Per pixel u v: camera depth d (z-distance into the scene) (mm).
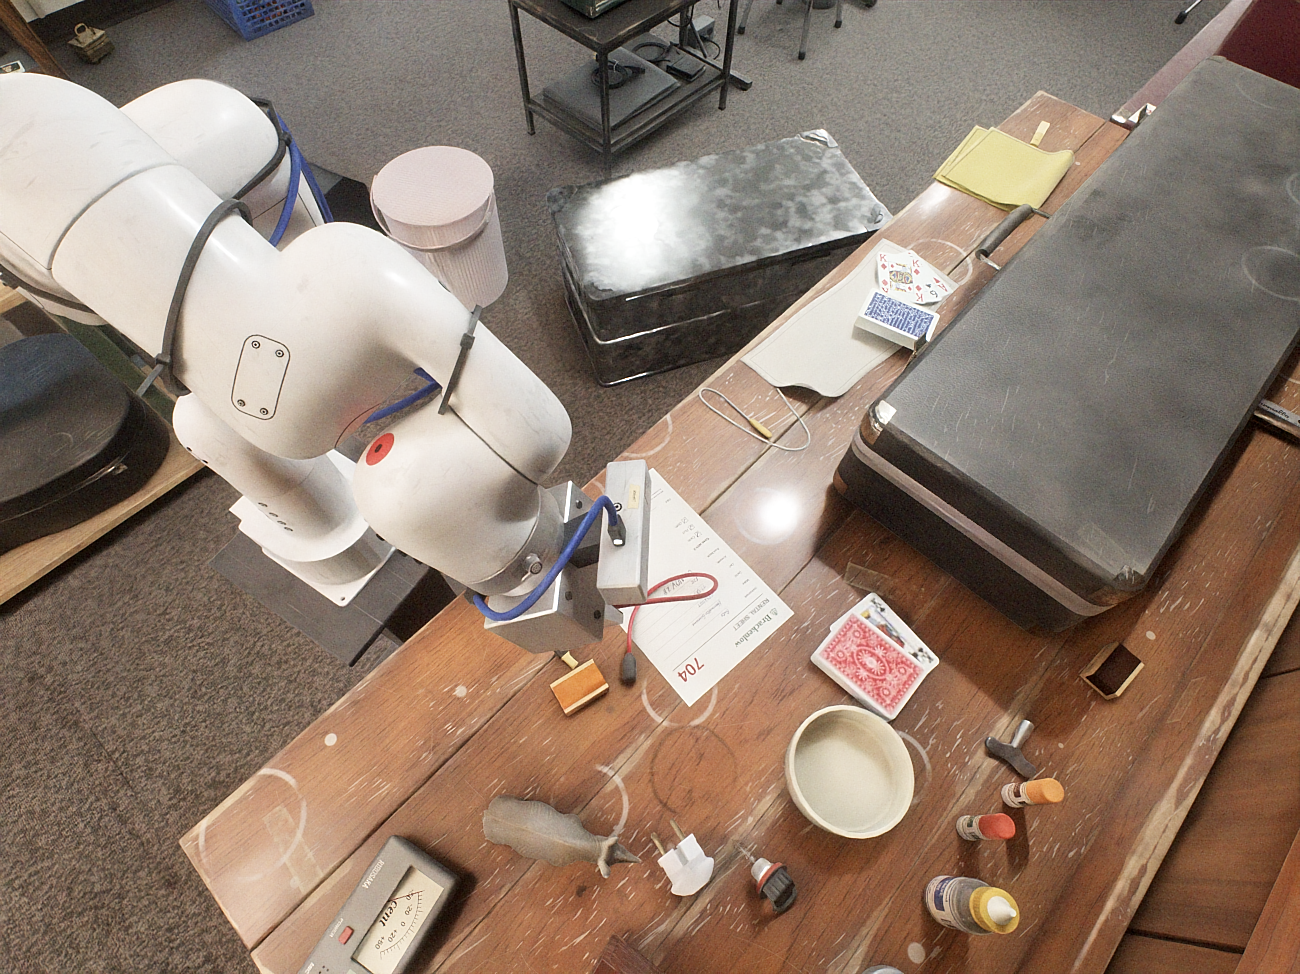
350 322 314
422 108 2452
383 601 741
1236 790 501
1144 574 532
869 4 2782
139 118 366
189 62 2575
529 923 543
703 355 1903
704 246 1645
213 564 759
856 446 644
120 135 291
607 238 1655
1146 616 666
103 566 1618
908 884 558
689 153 2346
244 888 553
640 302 1628
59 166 275
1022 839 574
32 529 1500
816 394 788
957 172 962
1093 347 638
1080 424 597
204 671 1504
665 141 2376
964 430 593
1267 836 445
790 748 575
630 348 1765
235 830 572
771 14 2761
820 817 577
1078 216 722
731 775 595
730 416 772
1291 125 798
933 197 948
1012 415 601
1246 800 485
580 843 519
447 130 2395
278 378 313
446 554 365
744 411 776
